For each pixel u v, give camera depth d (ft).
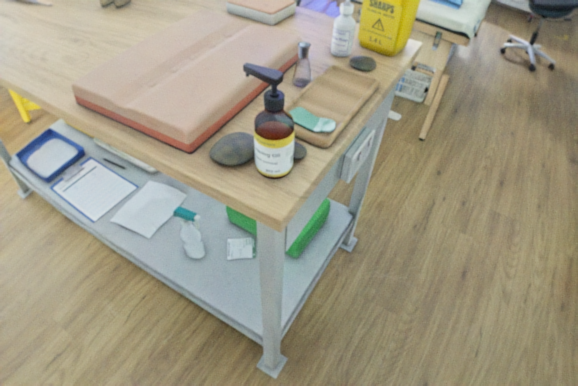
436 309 4.613
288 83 2.522
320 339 4.312
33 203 5.465
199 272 4.025
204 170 1.933
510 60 9.439
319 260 4.186
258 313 3.743
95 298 4.512
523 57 9.715
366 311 4.565
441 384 3.988
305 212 2.391
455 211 5.712
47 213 5.352
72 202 4.584
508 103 7.900
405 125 7.120
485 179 6.221
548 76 9.117
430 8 5.358
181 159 1.981
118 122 2.166
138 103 2.029
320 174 1.982
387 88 2.553
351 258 5.067
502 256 5.178
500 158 6.611
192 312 4.466
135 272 4.790
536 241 5.373
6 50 2.839
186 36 2.586
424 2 5.524
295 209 1.850
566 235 5.465
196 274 4.008
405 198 5.851
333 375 4.047
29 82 2.492
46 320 4.242
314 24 3.170
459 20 5.125
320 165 1.996
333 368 4.098
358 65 2.628
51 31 3.093
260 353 4.178
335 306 4.592
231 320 3.747
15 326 4.135
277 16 3.100
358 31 3.118
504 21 11.588
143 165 5.072
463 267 5.039
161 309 4.473
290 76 2.583
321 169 1.977
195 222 3.652
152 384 3.881
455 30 5.195
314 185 1.970
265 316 3.012
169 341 4.218
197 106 2.029
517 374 4.016
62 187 4.744
